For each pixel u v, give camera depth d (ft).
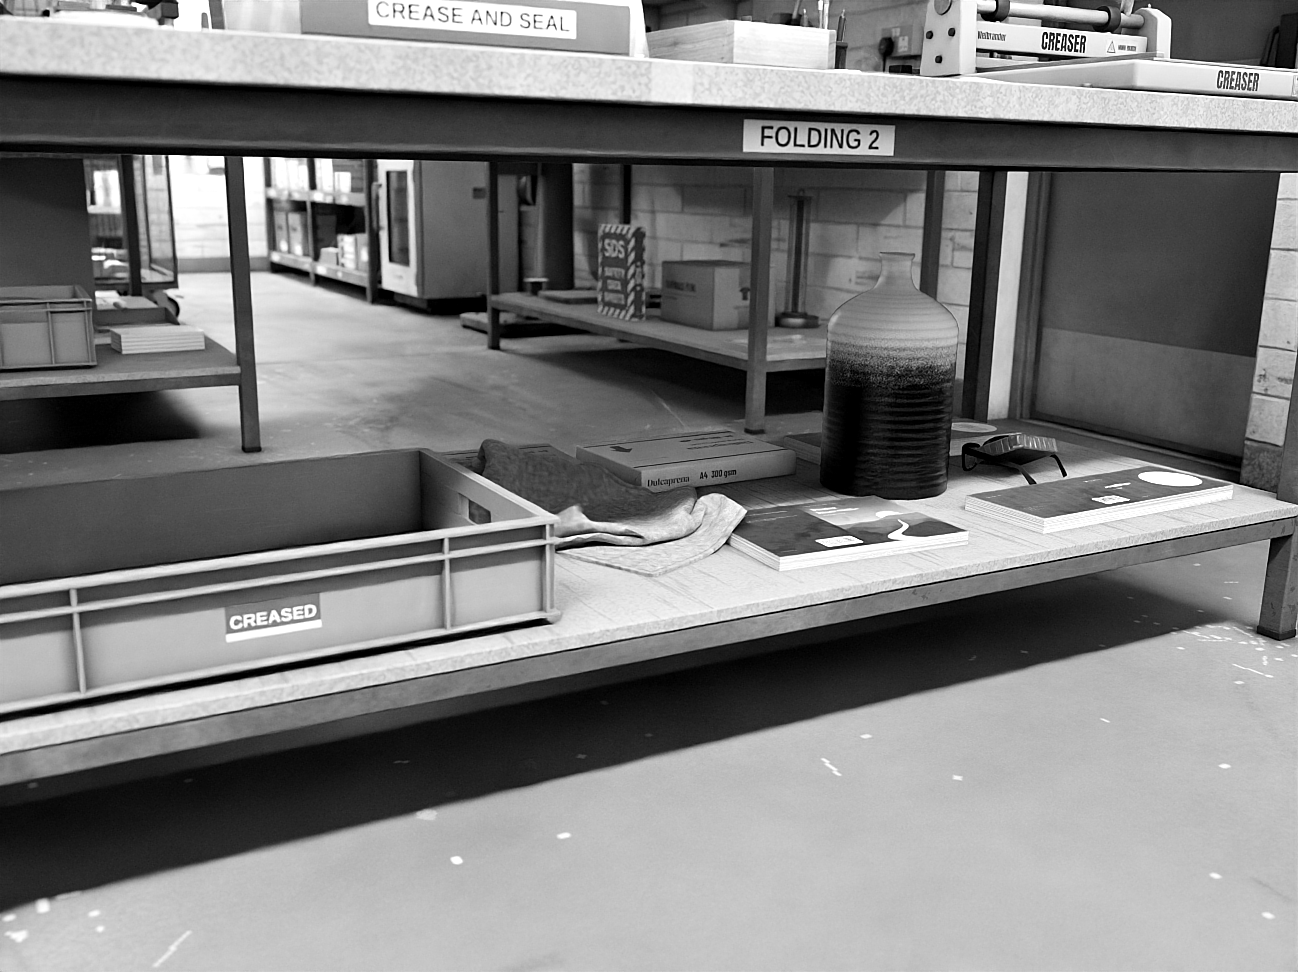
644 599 4.700
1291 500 6.266
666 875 4.173
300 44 3.386
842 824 4.521
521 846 4.340
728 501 5.580
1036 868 4.250
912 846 4.378
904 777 4.884
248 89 3.449
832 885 4.129
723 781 4.830
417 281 20.324
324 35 3.538
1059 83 5.443
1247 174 9.988
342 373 14.493
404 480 5.350
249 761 4.935
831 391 6.295
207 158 27.695
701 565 5.123
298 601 3.953
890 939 3.840
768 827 4.492
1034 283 11.930
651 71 3.906
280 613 3.932
